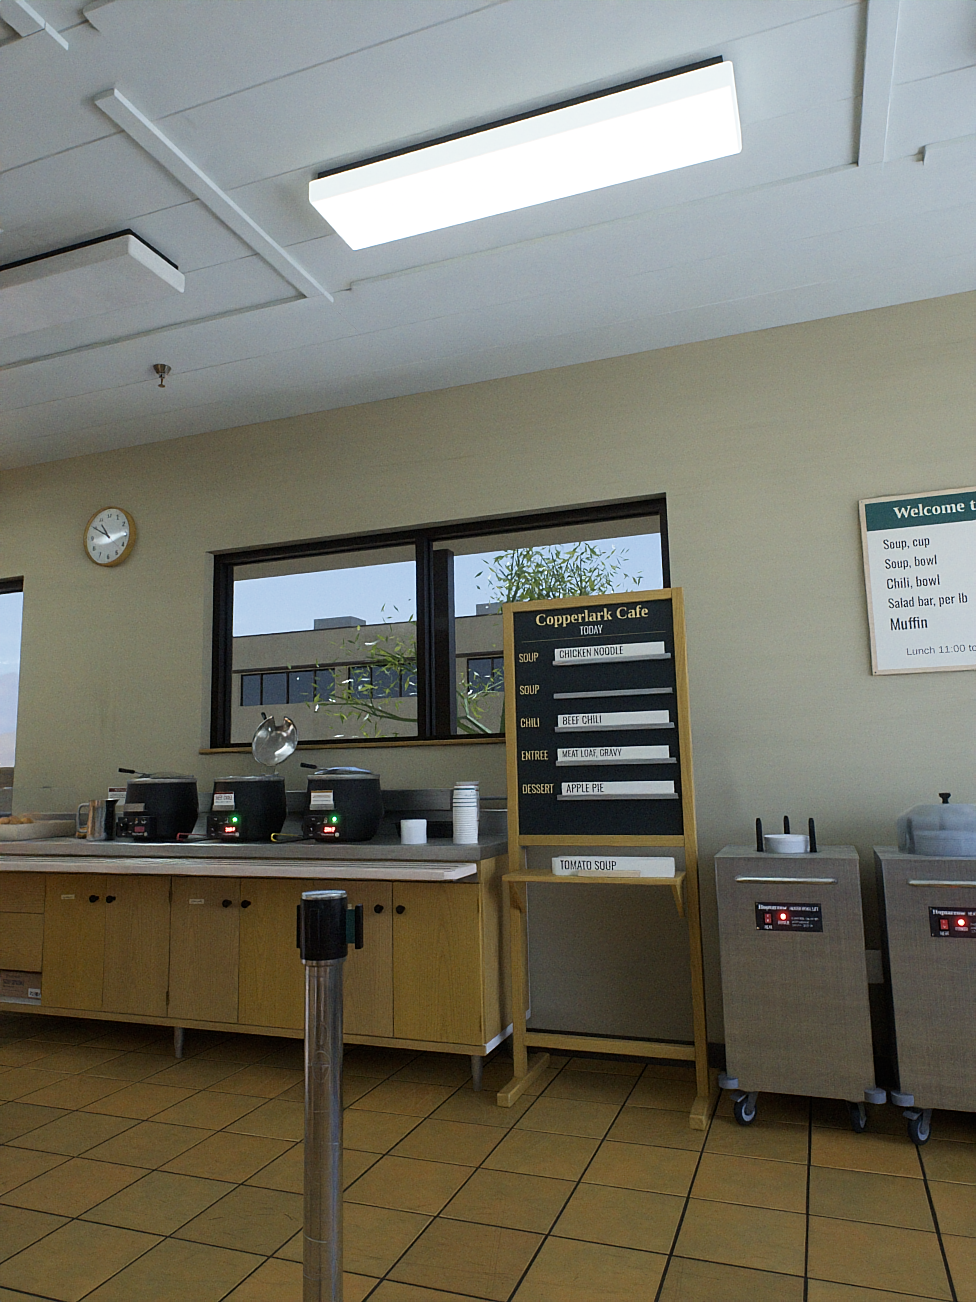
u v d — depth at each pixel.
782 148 2.654
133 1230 2.328
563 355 3.940
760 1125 2.916
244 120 2.493
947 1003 2.716
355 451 4.387
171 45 2.234
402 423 4.312
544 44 2.255
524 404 4.095
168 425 4.620
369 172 2.626
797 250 3.179
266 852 3.616
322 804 3.612
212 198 2.792
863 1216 2.313
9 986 4.140
